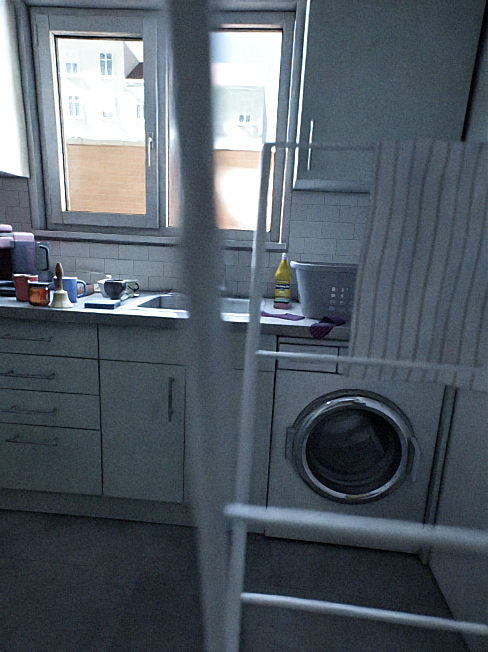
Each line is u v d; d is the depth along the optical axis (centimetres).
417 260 46.8
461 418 131.0
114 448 151.4
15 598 129.4
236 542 40.2
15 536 154.6
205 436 13.6
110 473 154.0
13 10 173.6
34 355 145.8
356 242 182.0
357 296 48.0
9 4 171.1
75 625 121.3
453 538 16.6
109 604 128.2
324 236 182.6
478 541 16.5
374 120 142.4
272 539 158.2
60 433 152.0
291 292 189.6
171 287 194.3
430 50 136.5
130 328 140.3
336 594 135.5
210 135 8.6
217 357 11.9
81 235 189.4
